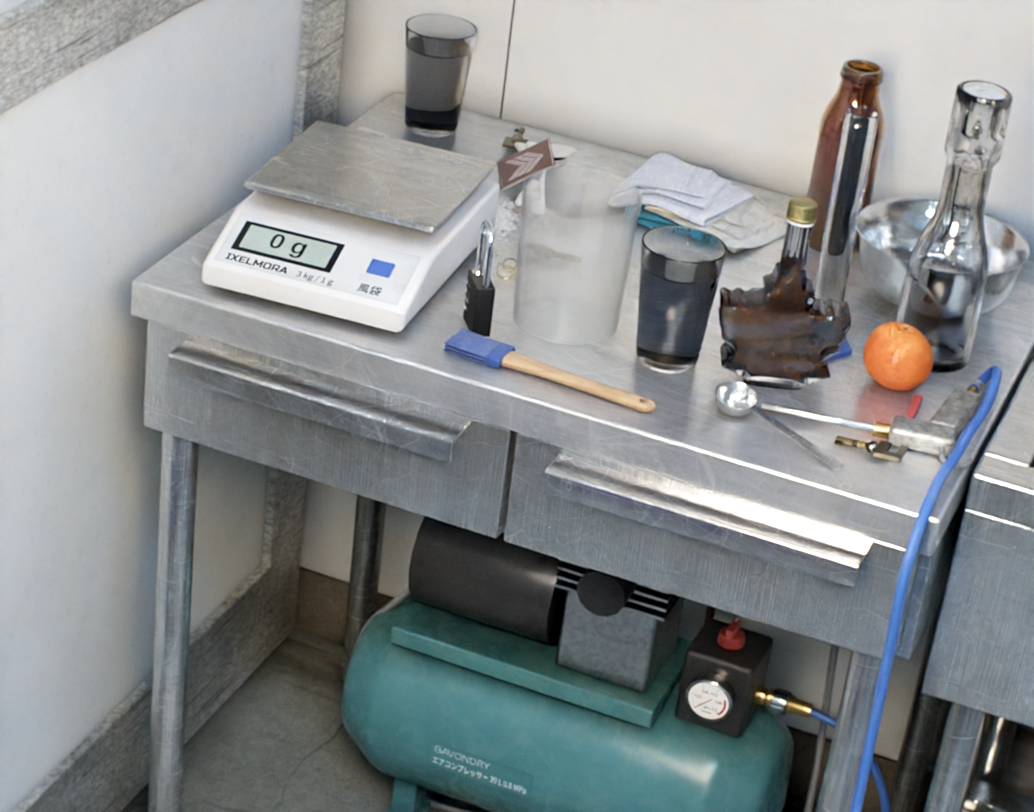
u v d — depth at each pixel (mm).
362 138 2522
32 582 2542
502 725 2779
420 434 2289
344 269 2349
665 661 2792
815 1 2635
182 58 2524
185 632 2595
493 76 2826
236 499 2991
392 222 2365
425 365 2288
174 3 2445
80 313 2475
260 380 2339
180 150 2581
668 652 2793
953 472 2219
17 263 2325
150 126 2501
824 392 2327
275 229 2384
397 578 3187
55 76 2266
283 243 2371
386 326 2323
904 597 2149
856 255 2608
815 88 2678
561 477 2247
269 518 3092
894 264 2441
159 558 2551
